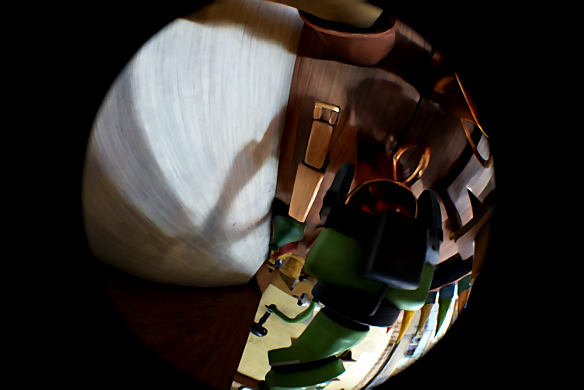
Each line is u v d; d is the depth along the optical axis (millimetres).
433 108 57
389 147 140
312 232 404
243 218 272
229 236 251
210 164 125
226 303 242
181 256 133
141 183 57
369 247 54
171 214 100
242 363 345
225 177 159
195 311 111
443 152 78
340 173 109
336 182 104
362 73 94
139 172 52
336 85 126
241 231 296
